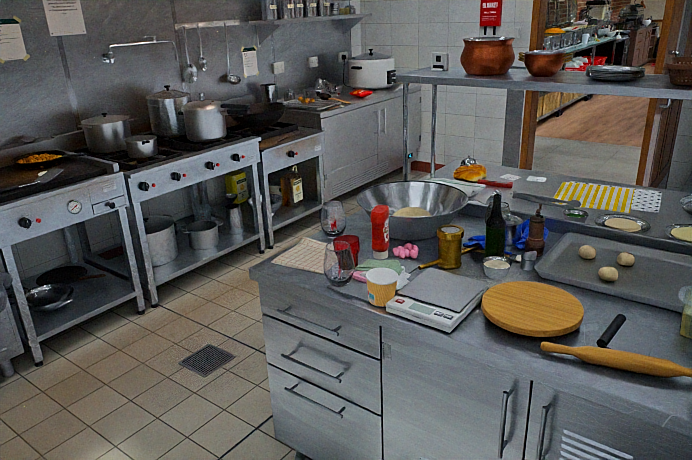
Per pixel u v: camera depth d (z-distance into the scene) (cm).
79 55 336.3
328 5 473.4
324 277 170.5
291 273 173.8
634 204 215.9
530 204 221.6
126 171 311.6
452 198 206.4
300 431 196.0
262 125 395.7
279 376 192.8
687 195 218.1
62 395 256.4
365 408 171.6
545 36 745.0
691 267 166.4
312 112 420.9
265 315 186.4
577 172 536.4
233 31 425.3
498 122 495.5
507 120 489.8
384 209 175.3
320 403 183.6
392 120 497.1
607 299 151.8
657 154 359.9
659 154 367.0
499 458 139.0
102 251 367.2
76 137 339.5
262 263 181.3
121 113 365.6
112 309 327.8
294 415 195.0
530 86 190.0
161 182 310.7
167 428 233.6
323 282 167.5
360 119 458.0
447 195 209.0
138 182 299.1
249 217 414.6
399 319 146.6
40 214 261.0
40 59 319.2
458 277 158.5
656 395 115.6
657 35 1214.0
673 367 118.2
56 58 326.1
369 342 160.1
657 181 385.0
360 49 556.1
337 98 475.5
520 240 185.2
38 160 300.9
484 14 467.9
